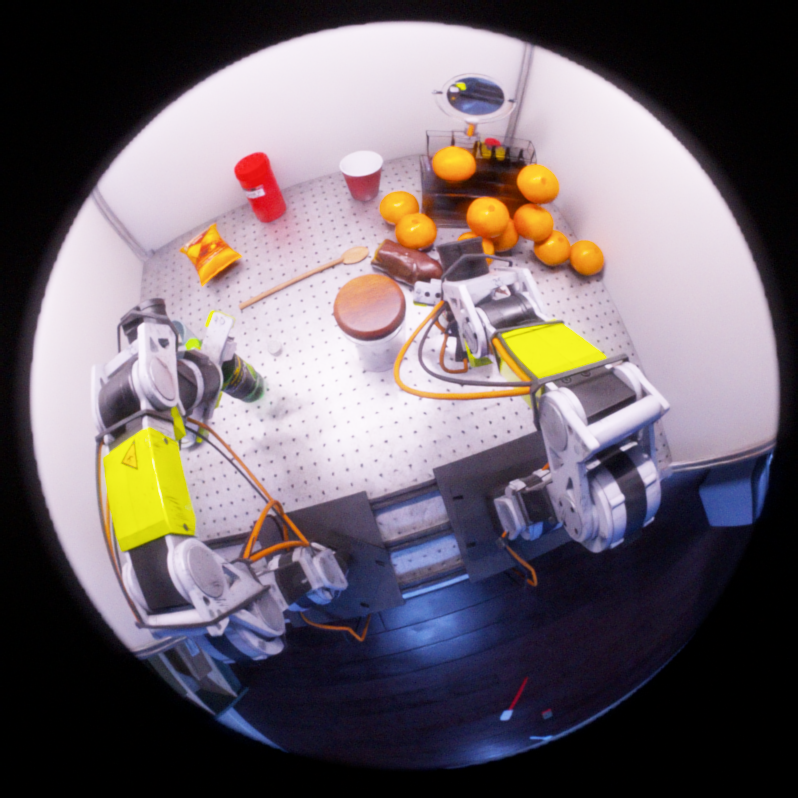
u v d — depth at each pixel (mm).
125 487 187
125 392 208
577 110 451
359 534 553
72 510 298
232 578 219
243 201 728
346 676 1221
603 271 667
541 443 584
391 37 353
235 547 569
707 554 1283
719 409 424
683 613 1196
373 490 595
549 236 626
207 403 395
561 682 1175
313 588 364
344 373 640
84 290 432
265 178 593
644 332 602
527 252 699
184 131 421
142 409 212
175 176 536
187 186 588
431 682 1214
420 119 649
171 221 663
